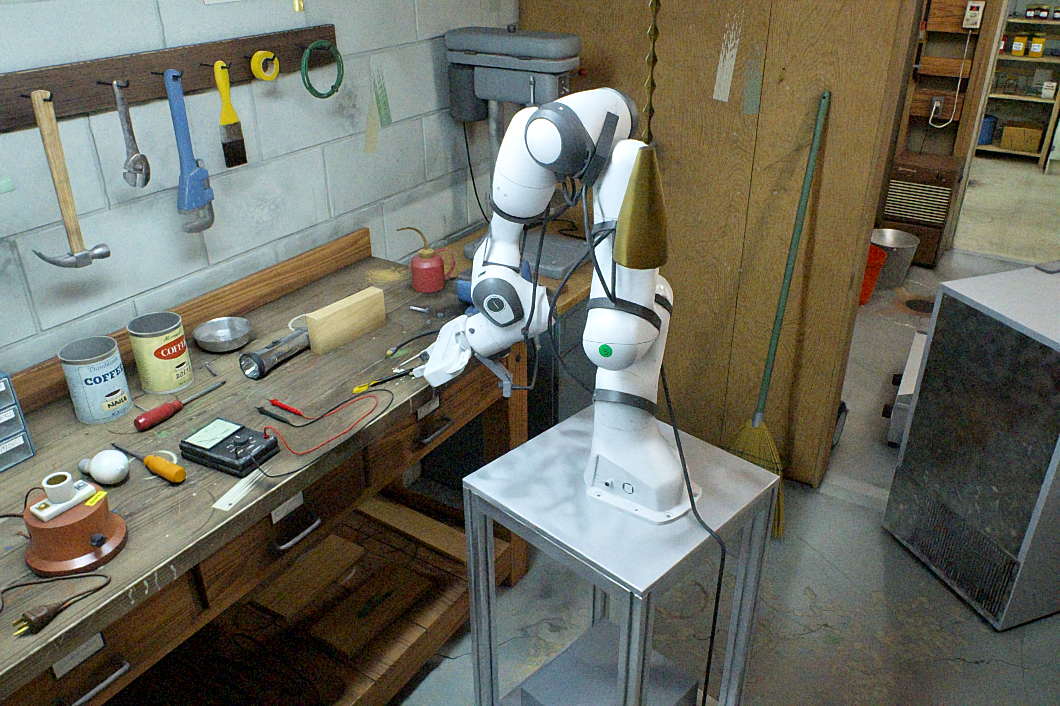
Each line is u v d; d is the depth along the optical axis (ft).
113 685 4.358
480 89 7.969
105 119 5.521
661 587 4.552
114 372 5.339
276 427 5.346
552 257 8.350
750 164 8.400
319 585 7.294
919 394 8.029
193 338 6.451
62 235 5.467
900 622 7.725
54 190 5.350
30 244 5.306
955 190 14.707
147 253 6.026
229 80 6.169
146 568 4.206
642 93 8.711
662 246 0.716
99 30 5.340
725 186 8.633
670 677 6.161
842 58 7.556
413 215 8.454
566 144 4.157
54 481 4.186
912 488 8.317
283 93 6.702
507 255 5.378
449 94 8.247
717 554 8.546
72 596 3.976
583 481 5.223
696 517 4.873
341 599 7.233
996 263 15.467
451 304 6.988
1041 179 20.218
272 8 6.411
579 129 4.164
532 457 5.452
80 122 5.383
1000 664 7.289
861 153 7.794
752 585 5.574
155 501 4.682
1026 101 21.628
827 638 7.560
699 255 9.105
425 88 8.129
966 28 14.473
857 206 8.006
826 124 7.858
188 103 6.009
